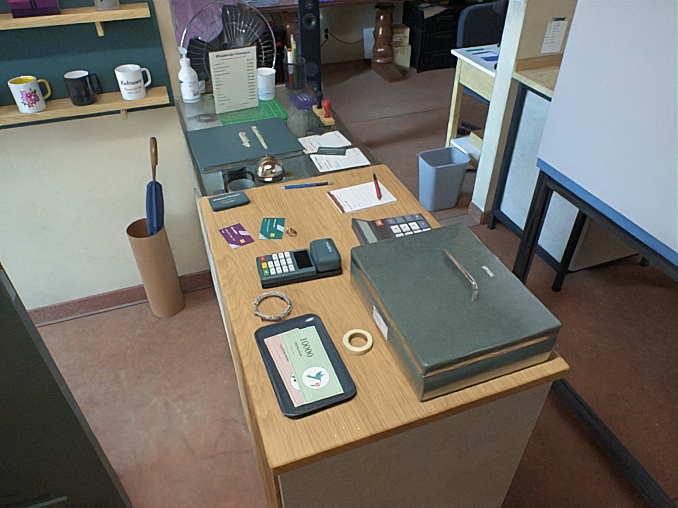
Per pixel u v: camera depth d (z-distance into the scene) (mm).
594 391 1942
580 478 1671
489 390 813
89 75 1662
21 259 2053
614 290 2393
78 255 2130
